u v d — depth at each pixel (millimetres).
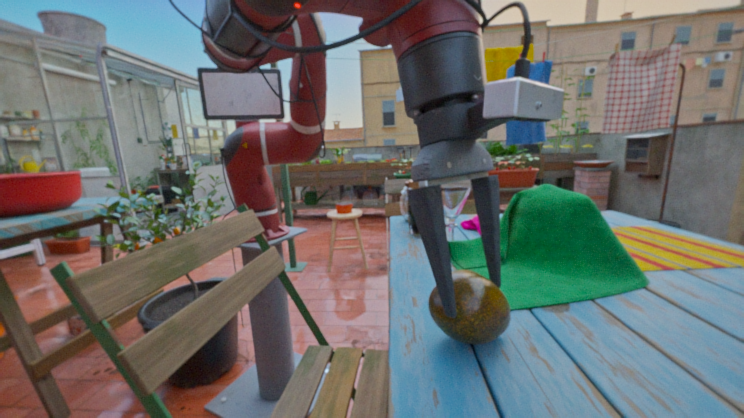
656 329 321
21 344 1032
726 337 303
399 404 241
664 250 541
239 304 539
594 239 452
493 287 294
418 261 548
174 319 418
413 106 278
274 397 1122
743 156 2137
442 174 262
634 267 429
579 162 3349
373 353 688
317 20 583
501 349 301
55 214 1098
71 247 3109
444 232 265
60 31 5320
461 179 296
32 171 3846
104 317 346
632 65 1888
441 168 262
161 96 6524
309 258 2692
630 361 277
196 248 511
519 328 334
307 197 4380
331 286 2105
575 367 272
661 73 1880
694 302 370
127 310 1378
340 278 2234
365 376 619
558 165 3673
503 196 2602
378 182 3917
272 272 670
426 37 257
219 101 938
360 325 1616
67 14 5304
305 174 3985
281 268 708
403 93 292
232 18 294
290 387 599
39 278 2502
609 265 440
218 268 2547
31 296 2162
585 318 347
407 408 237
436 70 257
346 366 650
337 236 3361
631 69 1891
